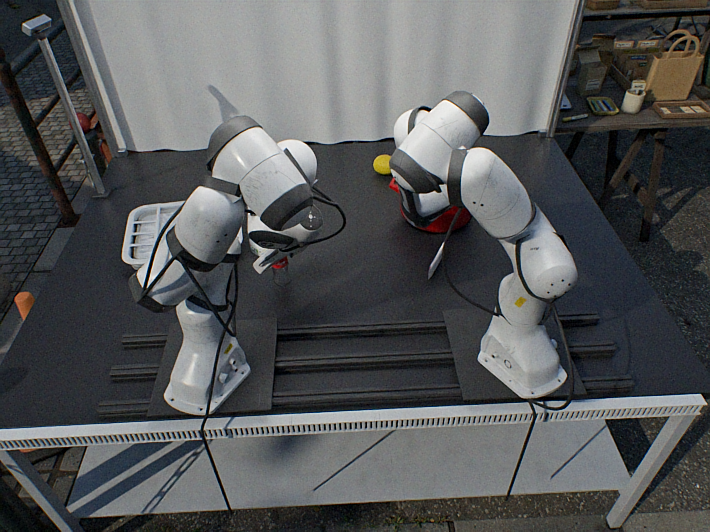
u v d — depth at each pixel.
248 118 0.960
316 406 1.344
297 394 1.340
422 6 1.978
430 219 1.450
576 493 1.981
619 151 3.726
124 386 1.411
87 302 1.645
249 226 1.336
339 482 1.797
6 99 4.361
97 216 1.972
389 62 2.126
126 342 1.487
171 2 1.944
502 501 1.967
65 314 1.610
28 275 2.793
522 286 1.169
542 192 2.001
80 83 4.556
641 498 1.962
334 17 1.999
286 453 1.880
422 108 1.160
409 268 1.715
